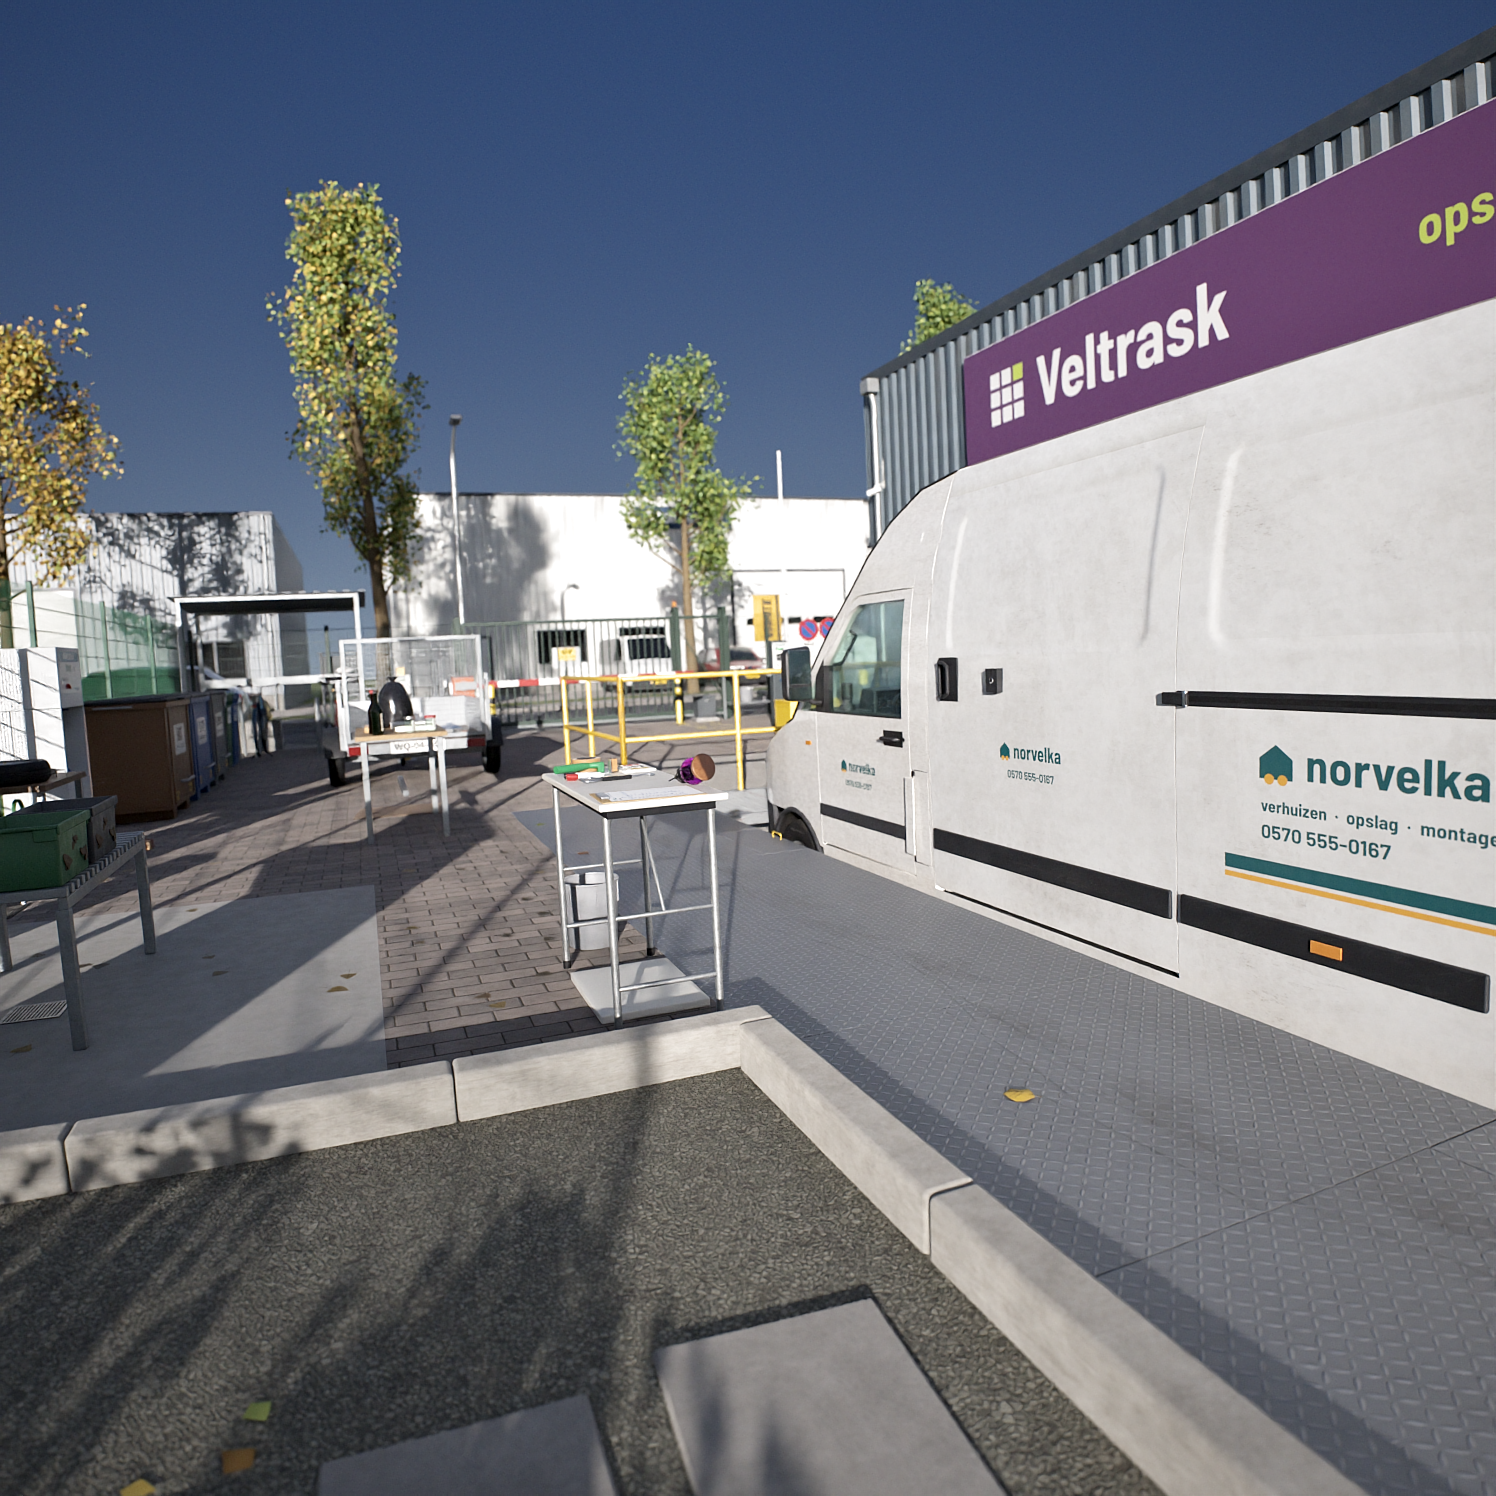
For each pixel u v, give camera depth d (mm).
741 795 8096
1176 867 3223
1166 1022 2886
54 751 6576
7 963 3883
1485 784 2261
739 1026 2734
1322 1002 2736
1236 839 2980
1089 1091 2469
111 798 3619
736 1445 1372
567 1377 1541
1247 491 2946
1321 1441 1312
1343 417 2664
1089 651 3552
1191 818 3143
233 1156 2268
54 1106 2599
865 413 11873
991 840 4198
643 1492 1307
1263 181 6488
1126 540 3413
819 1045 2863
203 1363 1581
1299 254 6205
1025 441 8999
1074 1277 1536
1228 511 3004
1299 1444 1164
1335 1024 2702
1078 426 8323
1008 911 4200
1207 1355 1507
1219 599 3009
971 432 9768
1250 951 2963
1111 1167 2099
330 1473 1334
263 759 13737
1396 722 2467
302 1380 1541
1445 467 2367
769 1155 2237
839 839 5581
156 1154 2205
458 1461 1355
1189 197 7055
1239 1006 3024
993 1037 2853
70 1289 1782
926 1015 3055
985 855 4228
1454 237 5270
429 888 5148
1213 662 3022
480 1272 1830
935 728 4537
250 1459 1368
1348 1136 2151
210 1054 2956
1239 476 2984
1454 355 2388
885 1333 1598
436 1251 1903
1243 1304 1621
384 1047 2978
